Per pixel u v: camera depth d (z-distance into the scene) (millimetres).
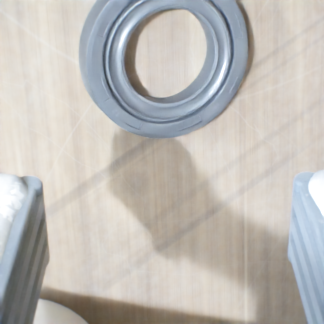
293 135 207
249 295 218
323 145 211
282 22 195
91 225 194
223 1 180
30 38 174
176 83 190
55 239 192
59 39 177
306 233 114
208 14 181
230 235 210
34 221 116
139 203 197
